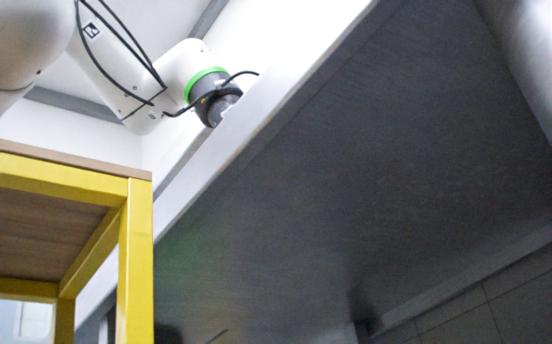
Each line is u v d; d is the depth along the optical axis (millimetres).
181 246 845
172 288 972
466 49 574
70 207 657
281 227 843
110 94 1030
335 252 949
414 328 1234
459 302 1151
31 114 2917
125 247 576
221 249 874
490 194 855
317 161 707
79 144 2991
